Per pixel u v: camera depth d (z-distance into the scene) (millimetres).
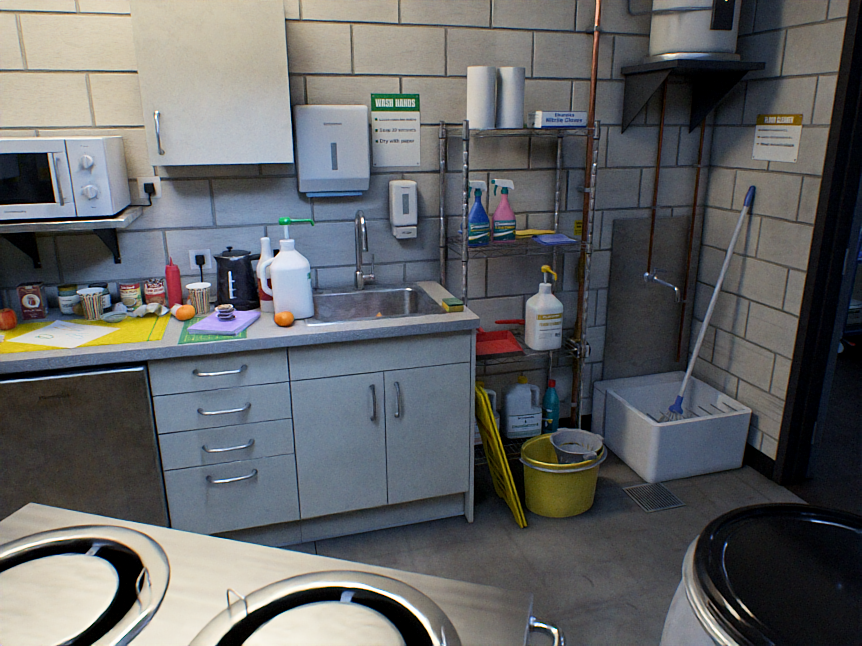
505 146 2865
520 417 2992
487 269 3008
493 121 2509
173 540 1134
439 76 2703
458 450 2537
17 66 2264
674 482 2939
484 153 2846
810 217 2631
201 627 937
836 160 2490
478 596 999
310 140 2496
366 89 2628
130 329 2226
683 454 2927
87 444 2079
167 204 2533
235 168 2568
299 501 2411
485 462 2865
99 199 2113
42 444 2038
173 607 976
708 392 3247
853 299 4769
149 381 2146
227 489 2304
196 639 906
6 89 2274
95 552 1124
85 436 2070
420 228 2857
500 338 2942
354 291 2730
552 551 2468
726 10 2557
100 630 1195
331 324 2290
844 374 4194
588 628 2087
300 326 2268
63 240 2461
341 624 927
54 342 2092
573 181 3006
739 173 2999
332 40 2539
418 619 949
